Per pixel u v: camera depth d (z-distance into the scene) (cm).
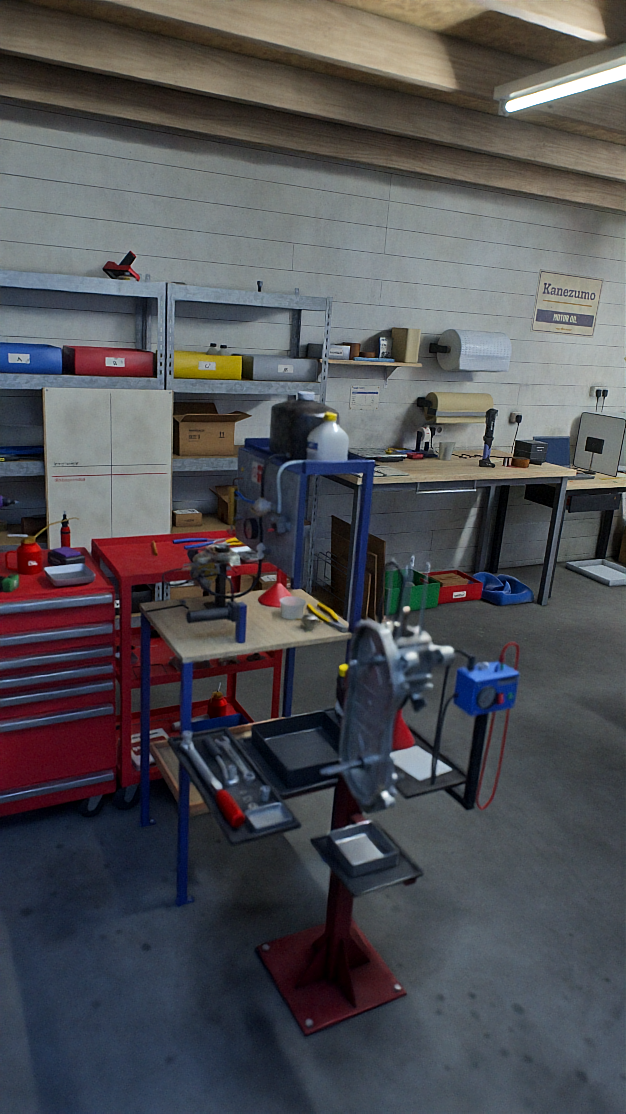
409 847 257.7
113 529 383.7
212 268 410.6
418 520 524.1
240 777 188.6
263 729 204.8
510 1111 172.2
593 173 359.2
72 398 356.4
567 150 348.0
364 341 465.3
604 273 536.1
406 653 149.0
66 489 367.3
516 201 485.9
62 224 371.5
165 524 395.6
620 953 219.1
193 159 390.3
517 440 494.5
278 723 206.5
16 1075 172.6
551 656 421.0
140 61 259.1
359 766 162.9
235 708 313.6
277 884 236.6
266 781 186.1
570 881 246.9
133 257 373.3
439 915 228.6
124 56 256.5
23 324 376.4
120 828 257.1
